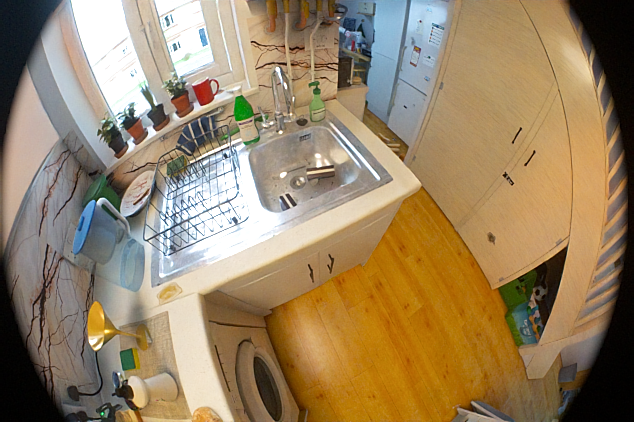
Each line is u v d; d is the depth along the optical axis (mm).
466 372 738
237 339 609
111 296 334
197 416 194
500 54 498
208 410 214
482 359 750
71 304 180
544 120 391
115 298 334
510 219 823
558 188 393
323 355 983
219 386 265
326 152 826
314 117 742
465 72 814
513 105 576
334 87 822
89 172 411
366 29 2312
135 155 549
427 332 989
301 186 767
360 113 1147
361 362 940
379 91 2127
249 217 515
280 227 480
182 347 301
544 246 533
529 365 457
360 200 523
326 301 1186
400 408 713
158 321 326
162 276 398
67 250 229
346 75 916
